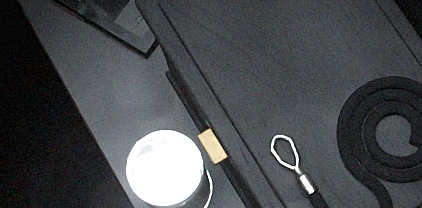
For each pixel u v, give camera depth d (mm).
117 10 878
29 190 1941
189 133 862
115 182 1947
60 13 897
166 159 744
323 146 638
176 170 741
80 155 1963
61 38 889
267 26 664
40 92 2004
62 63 882
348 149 628
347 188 630
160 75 878
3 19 2055
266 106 647
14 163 1958
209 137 656
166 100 871
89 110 868
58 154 1964
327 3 669
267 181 638
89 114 867
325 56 657
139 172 741
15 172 1953
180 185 738
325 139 640
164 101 871
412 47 667
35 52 2031
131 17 875
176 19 665
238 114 645
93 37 890
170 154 745
